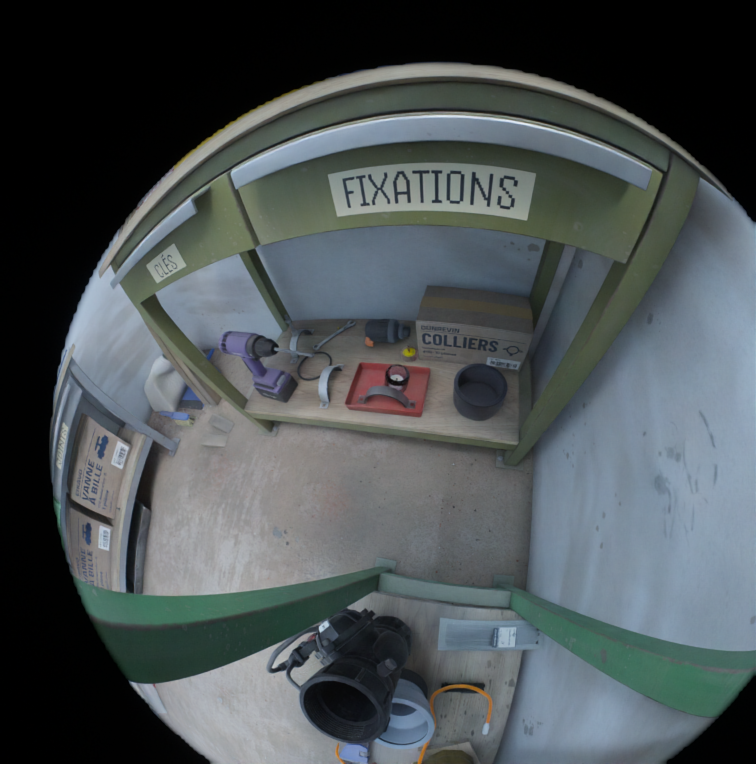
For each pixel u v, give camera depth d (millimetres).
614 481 356
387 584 523
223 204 134
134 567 595
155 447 837
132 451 612
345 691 261
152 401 841
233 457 814
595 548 373
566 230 167
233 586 637
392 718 341
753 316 95
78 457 289
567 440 561
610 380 392
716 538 148
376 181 147
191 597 107
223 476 784
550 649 416
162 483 767
